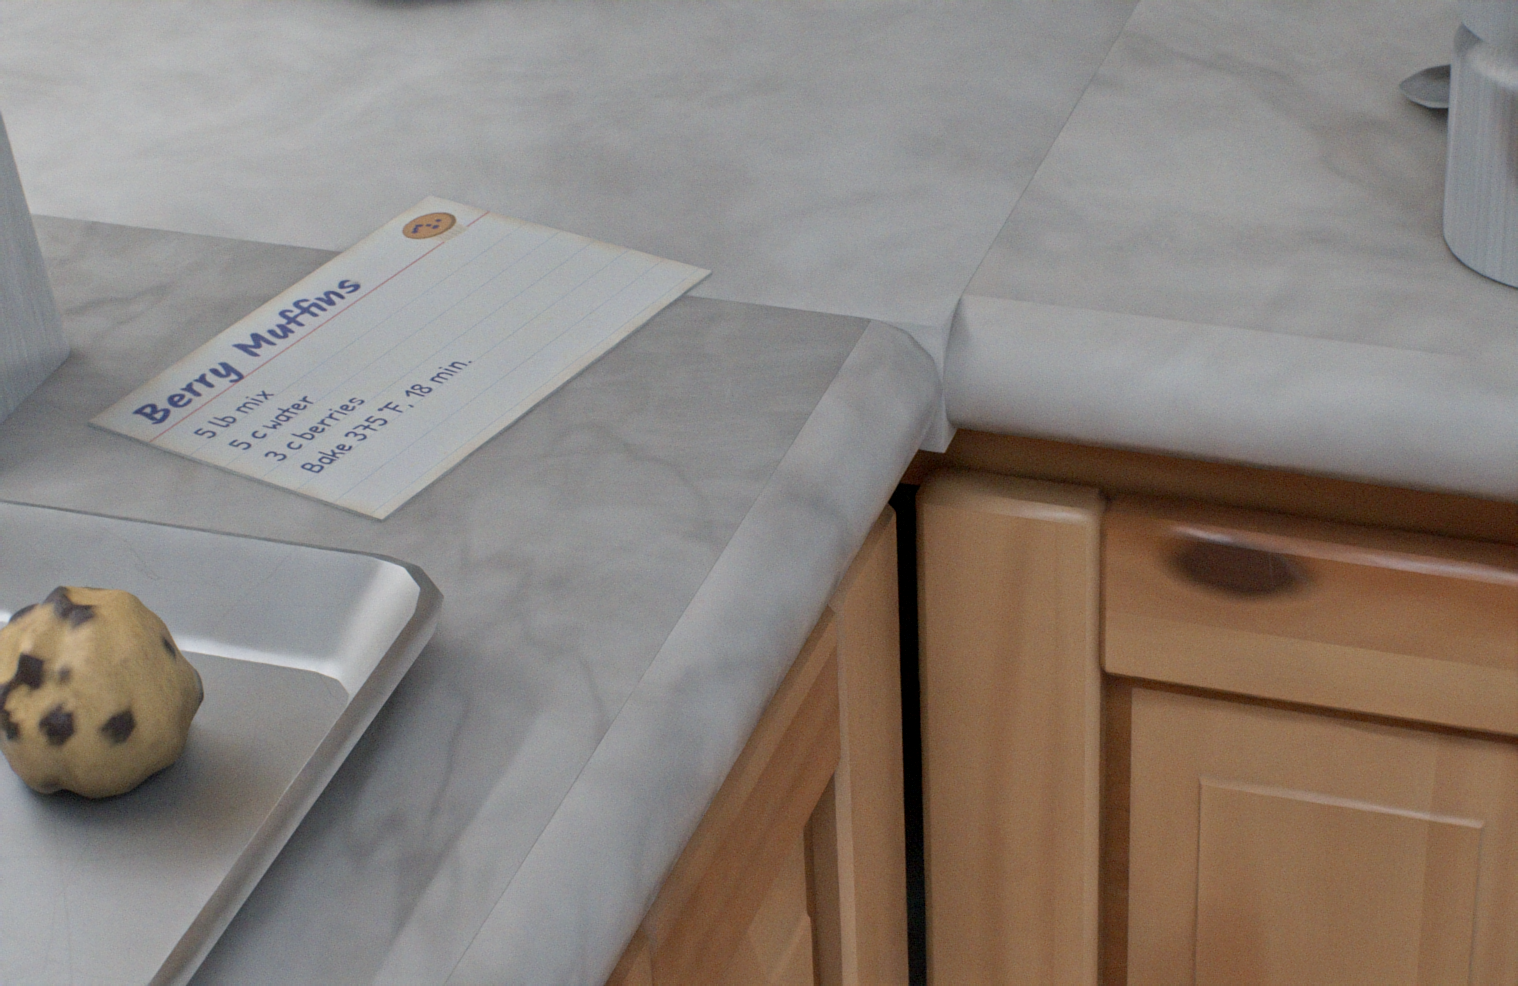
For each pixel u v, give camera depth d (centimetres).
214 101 112.7
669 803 81.5
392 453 93.1
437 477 92.0
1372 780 103.7
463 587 87.6
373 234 104.0
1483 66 96.0
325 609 84.6
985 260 101.1
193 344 98.9
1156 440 97.7
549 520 90.1
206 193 107.1
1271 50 112.5
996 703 106.1
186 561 85.6
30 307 96.6
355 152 109.0
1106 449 102.9
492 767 81.0
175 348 98.8
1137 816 107.7
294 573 84.8
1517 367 94.7
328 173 107.9
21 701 78.8
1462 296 98.1
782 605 88.1
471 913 76.4
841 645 99.8
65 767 79.0
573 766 80.9
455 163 108.0
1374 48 112.4
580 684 83.8
